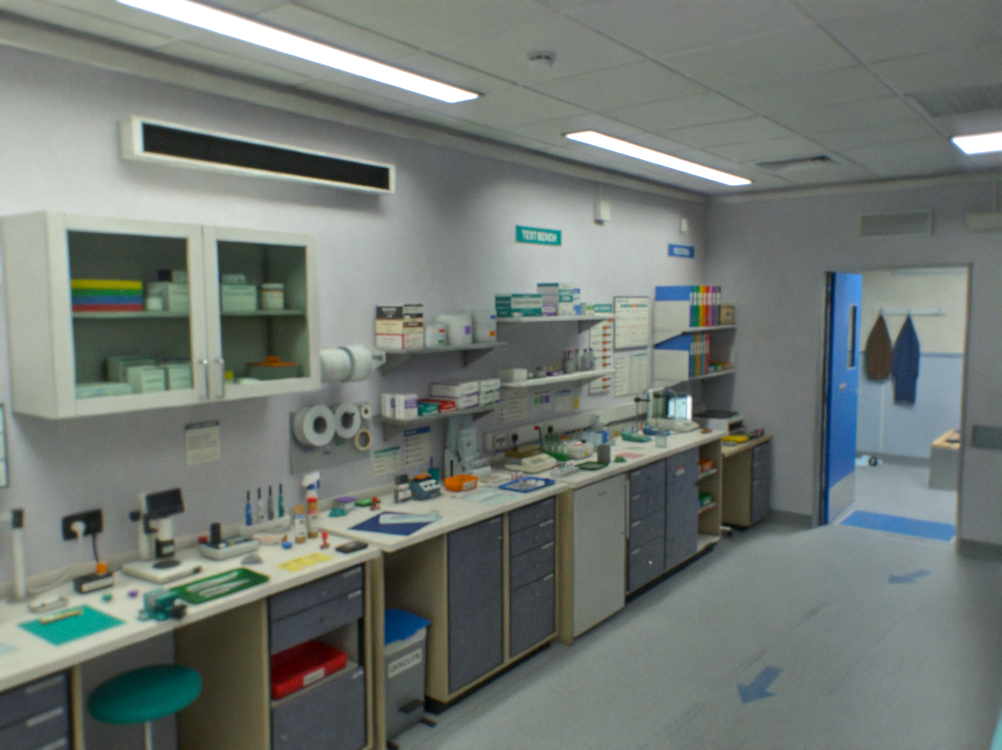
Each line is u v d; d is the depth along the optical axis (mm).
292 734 2897
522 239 4789
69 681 2274
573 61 3054
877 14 2599
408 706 3424
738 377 6830
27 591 2679
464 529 3613
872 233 6100
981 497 5822
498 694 3805
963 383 5826
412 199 4036
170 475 3073
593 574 4457
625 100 3647
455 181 4289
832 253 6301
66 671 2266
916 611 4819
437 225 4193
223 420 3242
